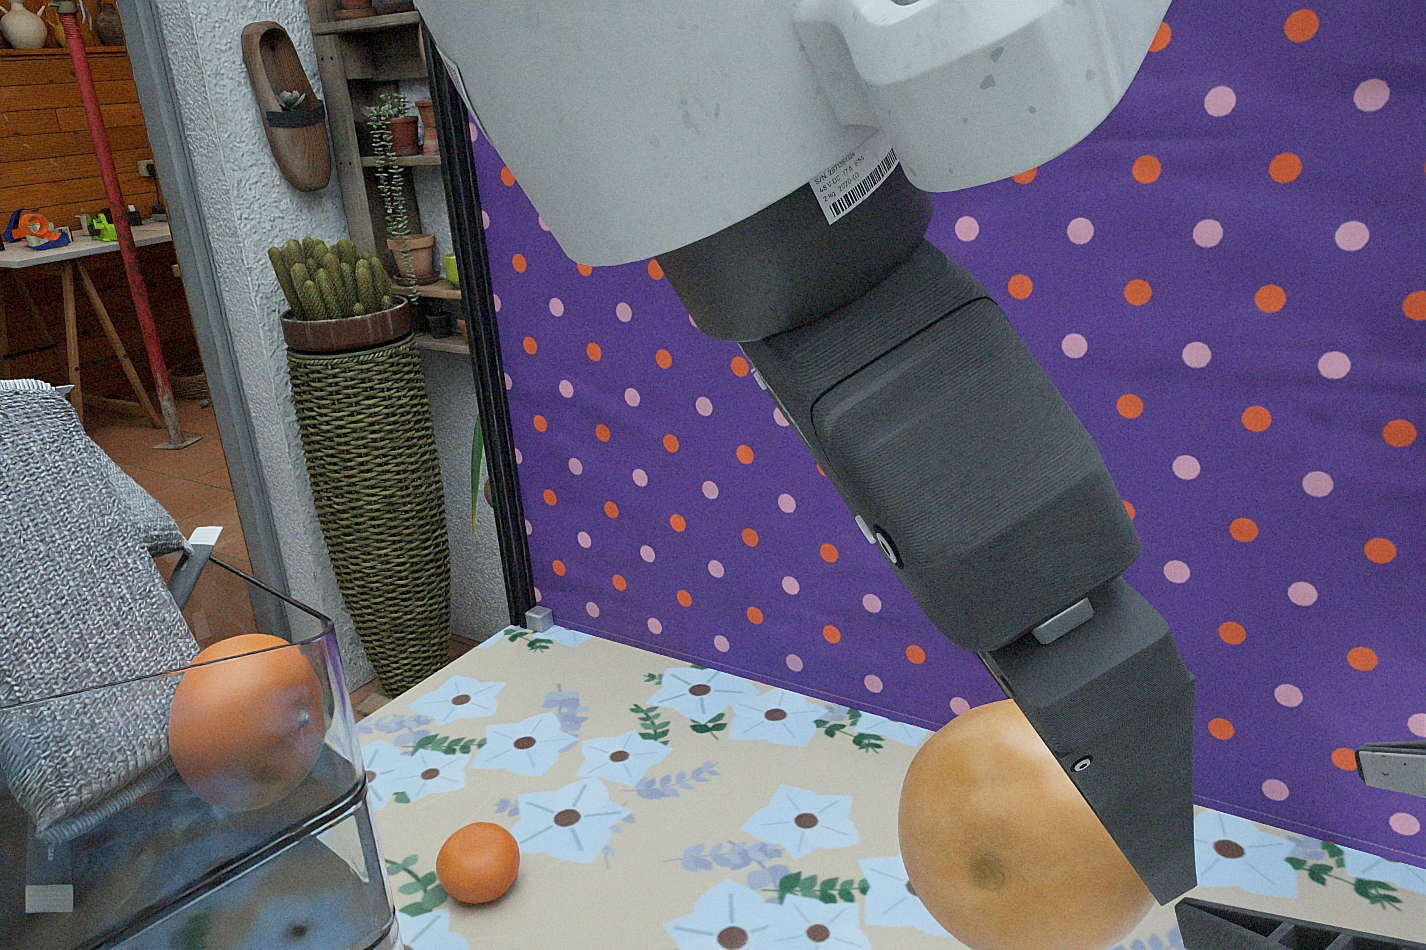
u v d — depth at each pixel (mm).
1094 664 170
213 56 1874
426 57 857
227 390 2088
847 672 855
